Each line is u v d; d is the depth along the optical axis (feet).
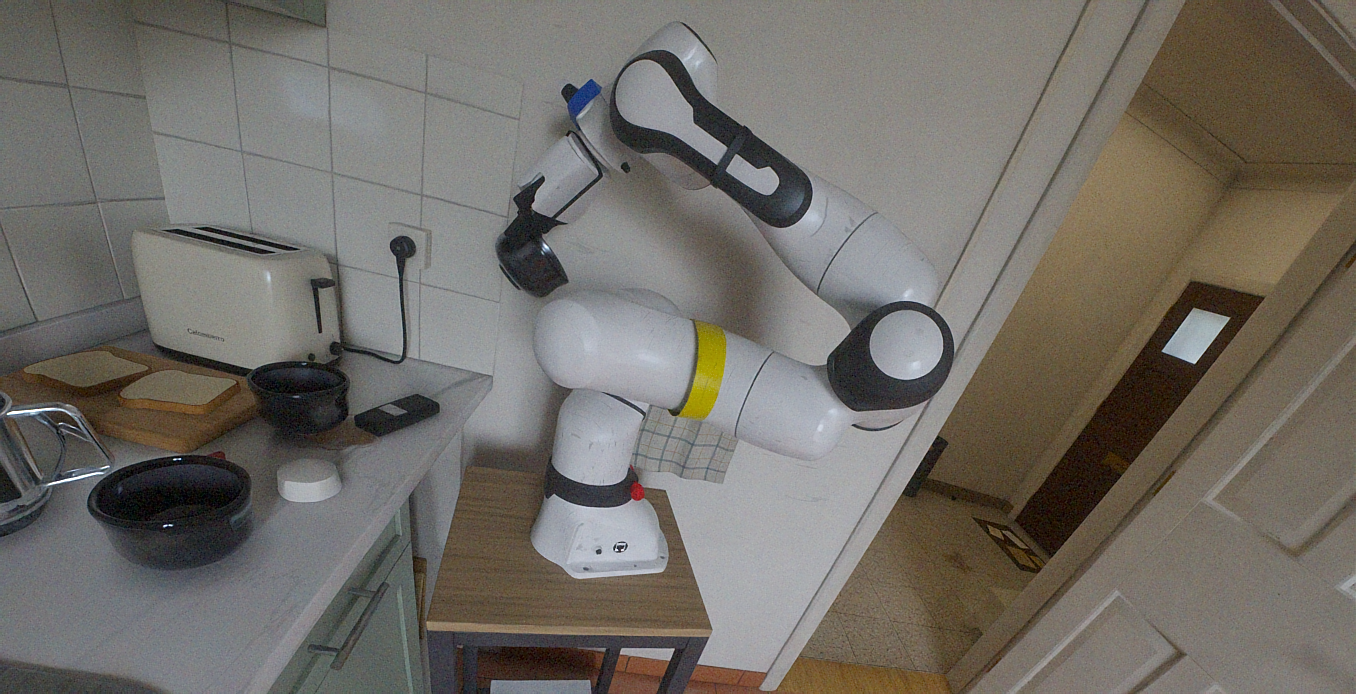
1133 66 2.307
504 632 1.978
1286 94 5.870
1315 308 3.343
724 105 2.407
